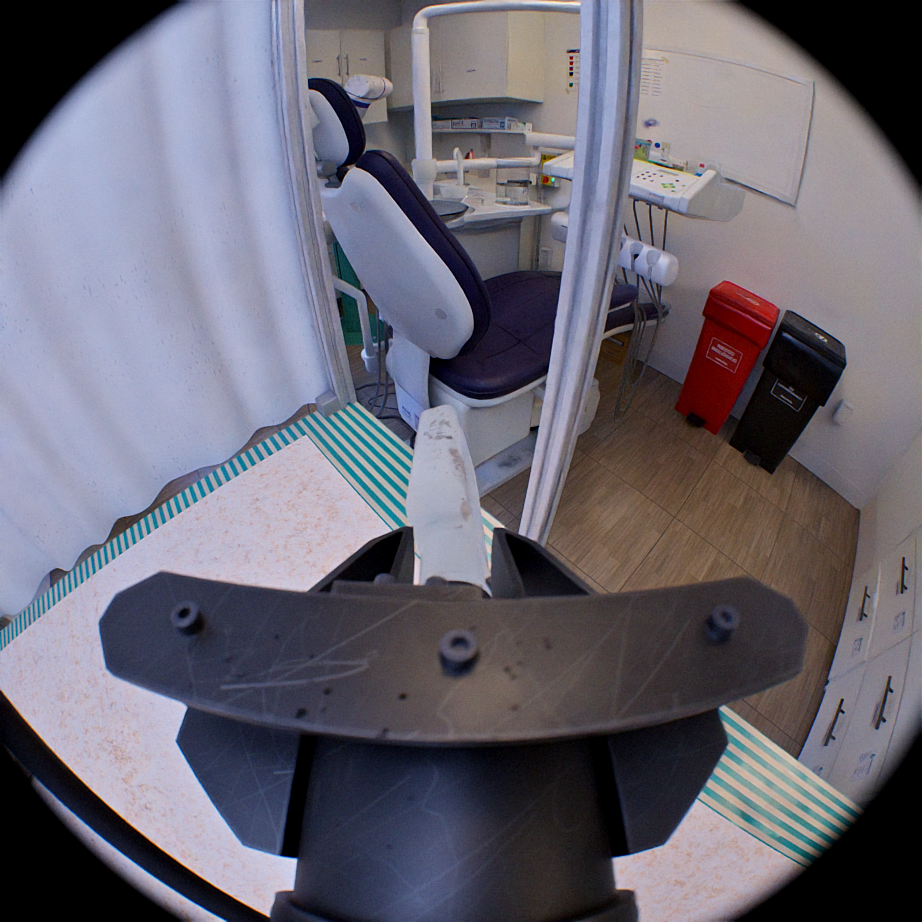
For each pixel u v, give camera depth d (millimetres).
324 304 482
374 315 2473
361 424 585
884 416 1058
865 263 852
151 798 206
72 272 254
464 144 2111
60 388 296
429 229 614
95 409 354
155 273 325
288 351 545
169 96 209
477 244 1358
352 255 747
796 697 823
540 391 1081
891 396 992
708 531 1326
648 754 54
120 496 430
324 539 444
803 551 1214
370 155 522
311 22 1290
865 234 783
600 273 160
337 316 507
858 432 1214
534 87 1448
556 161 1071
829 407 1313
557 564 100
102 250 265
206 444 500
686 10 660
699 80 913
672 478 1514
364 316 1453
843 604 1013
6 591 285
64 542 372
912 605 549
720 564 1224
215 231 357
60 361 285
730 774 237
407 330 905
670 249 1617
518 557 114
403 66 1625
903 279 720
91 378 338
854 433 1236
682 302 1733
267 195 372
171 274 344
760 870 142
